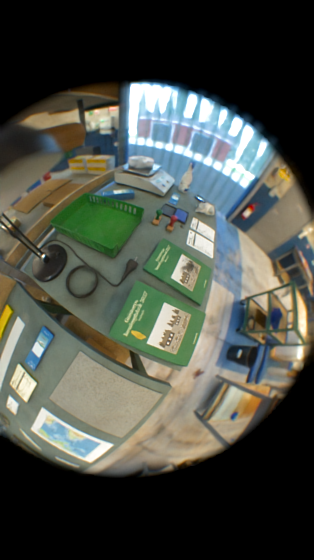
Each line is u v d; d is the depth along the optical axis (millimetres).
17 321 307
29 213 528
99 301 351
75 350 293
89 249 417
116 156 1901
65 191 543
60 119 909
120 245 421
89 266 387
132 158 467
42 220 421
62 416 189
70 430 162
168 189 583
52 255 384
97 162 591
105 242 425
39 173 80
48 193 597
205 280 368
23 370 234
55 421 171
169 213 505
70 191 538
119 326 275
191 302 353
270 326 574
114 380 261
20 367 237
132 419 202
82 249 417
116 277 380
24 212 533
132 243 430
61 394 227
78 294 356
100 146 1714
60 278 374
